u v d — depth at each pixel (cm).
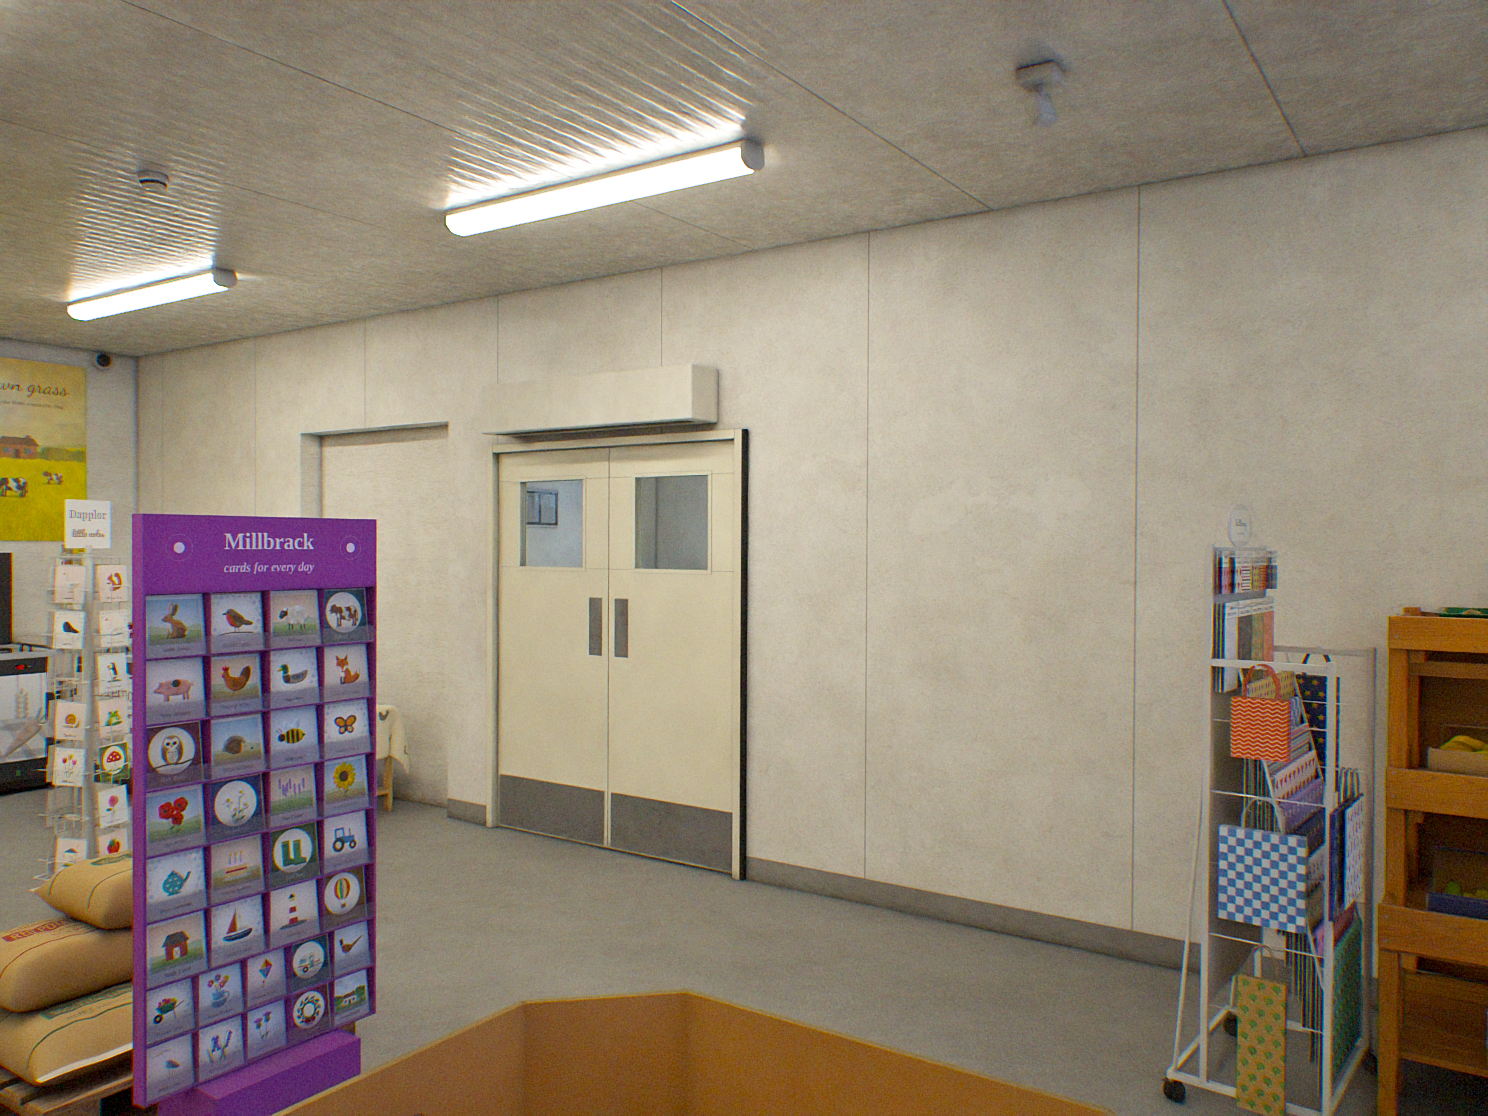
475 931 459.9
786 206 457.7
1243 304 408.6
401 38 306.8
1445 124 365.4
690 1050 192.8
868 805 496.6
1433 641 320.0
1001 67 323.5
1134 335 430.5
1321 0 282.9
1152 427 427.0
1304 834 318.0
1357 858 296.6
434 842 596.0
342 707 326.3
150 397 830.5
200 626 290.1
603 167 411.3
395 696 701.1
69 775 390.7
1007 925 460.3
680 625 556.2
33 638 763.0
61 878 332.9
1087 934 441.8
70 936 317.0
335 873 322.1
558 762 603.2
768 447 524.8
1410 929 304.8
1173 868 423.9
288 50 314.6
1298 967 305.0
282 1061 303.0
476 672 636.8
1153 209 426.2
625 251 529.6
